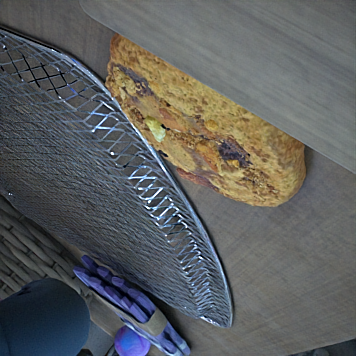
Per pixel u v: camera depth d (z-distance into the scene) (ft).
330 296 1.096
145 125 0.916
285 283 1.179
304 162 0.825
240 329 1.589
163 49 0.606
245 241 1.147
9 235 2.099
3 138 1.511
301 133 0.568
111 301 1.872
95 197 1.512
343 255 0.954
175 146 0.893
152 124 0.880
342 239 0.919
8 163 1.780
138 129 0.968
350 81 0.477
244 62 0.542
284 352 1.505
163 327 1.857
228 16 0.509
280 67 0.517
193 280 1.524
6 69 1.242
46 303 0.420
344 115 0.512
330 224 0.908
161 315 1.823
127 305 1.702
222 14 0.512
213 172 0.901
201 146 0.840
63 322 0.420
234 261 1.257
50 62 1.075
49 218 1.802
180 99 0.800
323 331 1.243
